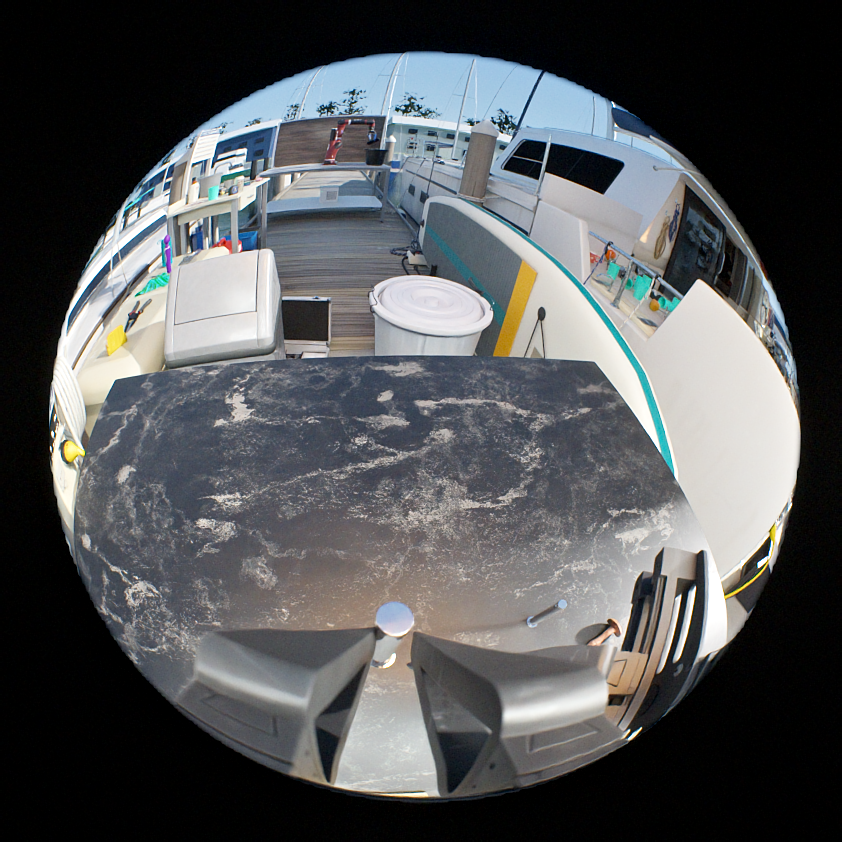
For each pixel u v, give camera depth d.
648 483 0.606
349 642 0.069
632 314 1.445
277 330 0.943
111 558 0.319
